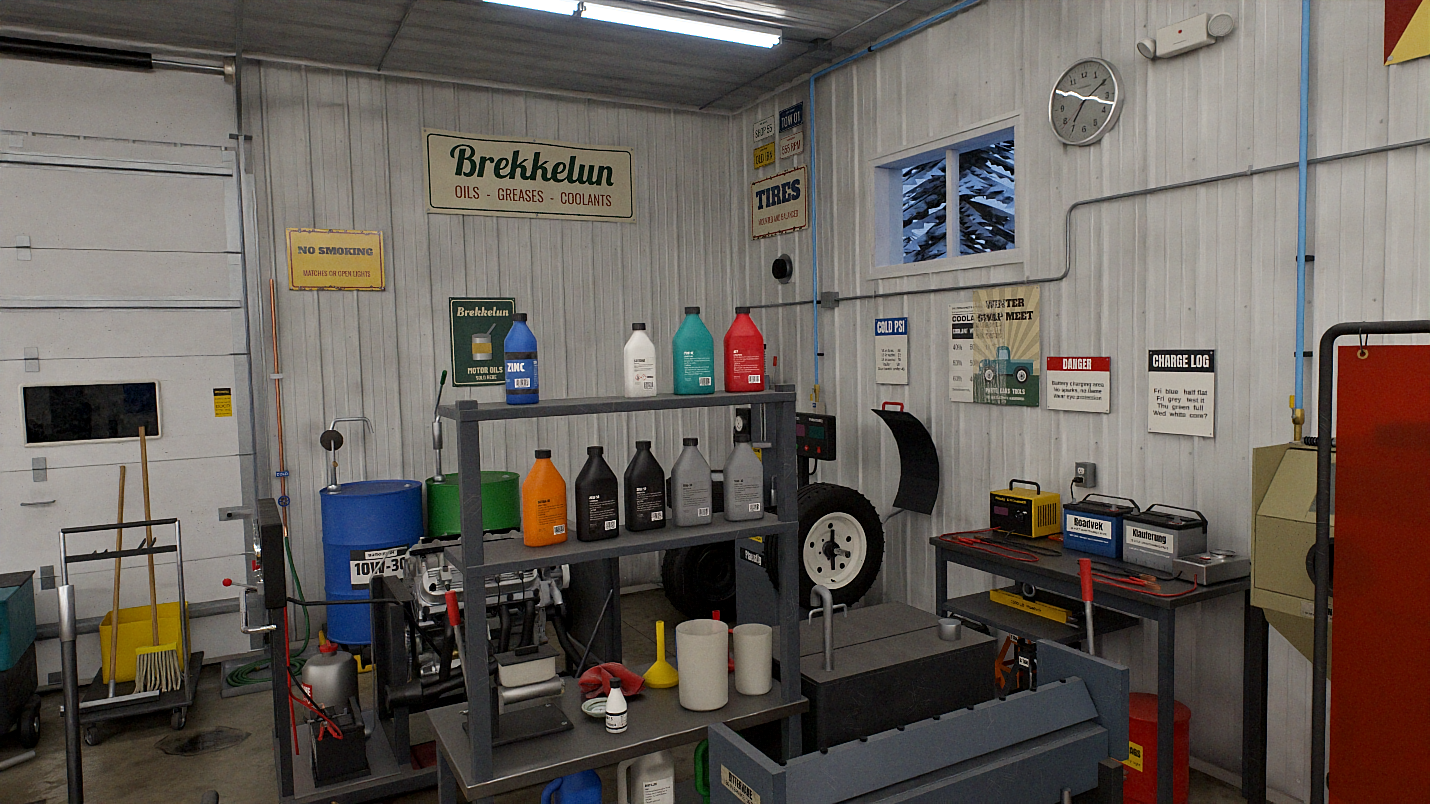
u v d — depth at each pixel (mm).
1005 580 4679
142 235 5037
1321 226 3232
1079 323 4190
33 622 4542
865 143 5509
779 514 2337
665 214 6676
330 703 3709
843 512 4816
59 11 4635
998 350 4612
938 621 2736
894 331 5322
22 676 4324
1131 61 3883
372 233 5672
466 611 1938
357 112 5616
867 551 4903
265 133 5359
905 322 5231
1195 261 3673
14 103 4777
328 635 5302
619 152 6452
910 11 4875
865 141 5508
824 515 4755
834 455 5119
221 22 4839
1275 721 3483
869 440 5626
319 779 3342
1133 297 3931
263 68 5338
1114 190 3989
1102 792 2077
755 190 6632
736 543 5261
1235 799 3519
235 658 5356
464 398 6020
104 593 5024
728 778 1755
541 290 6241
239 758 4080
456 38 5176
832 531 4801
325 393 5601
